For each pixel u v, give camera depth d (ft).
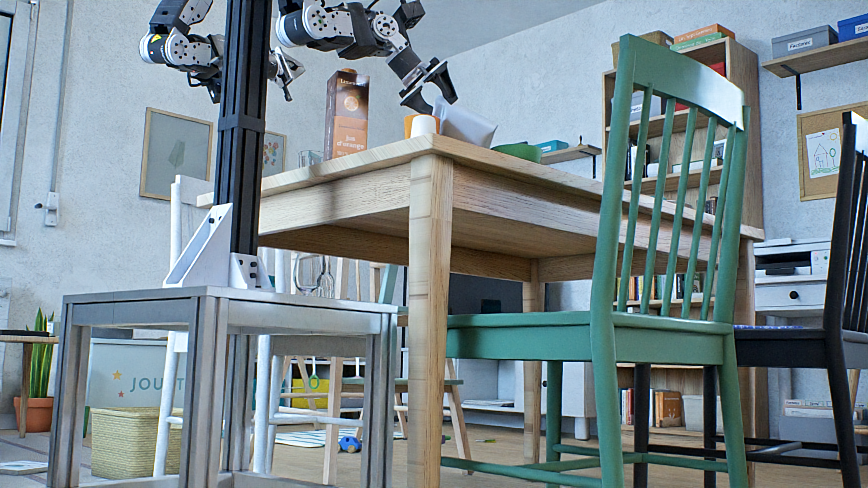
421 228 4.496
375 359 4.686
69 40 13.743
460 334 4.656
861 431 9.842
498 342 4.432
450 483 8.267
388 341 4.745
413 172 4.601
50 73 13.518
